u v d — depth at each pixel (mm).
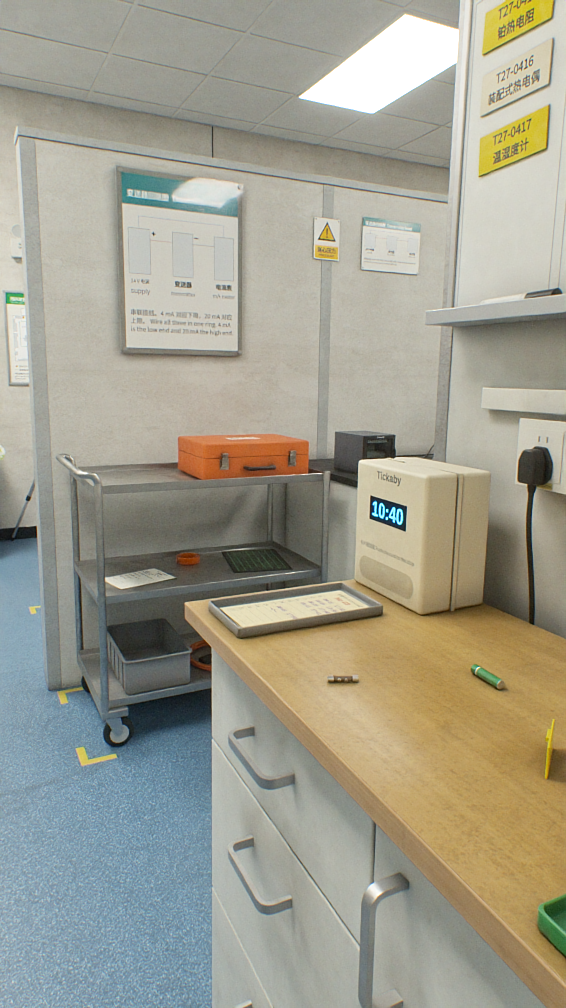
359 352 2967
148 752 2204
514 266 900
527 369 907
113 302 2480
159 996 1354
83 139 2342
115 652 2384
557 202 832
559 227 832
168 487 2149
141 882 1649
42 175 2311
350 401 2989
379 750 581
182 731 2335
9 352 4701
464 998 497
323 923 697
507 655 783
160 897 1603
